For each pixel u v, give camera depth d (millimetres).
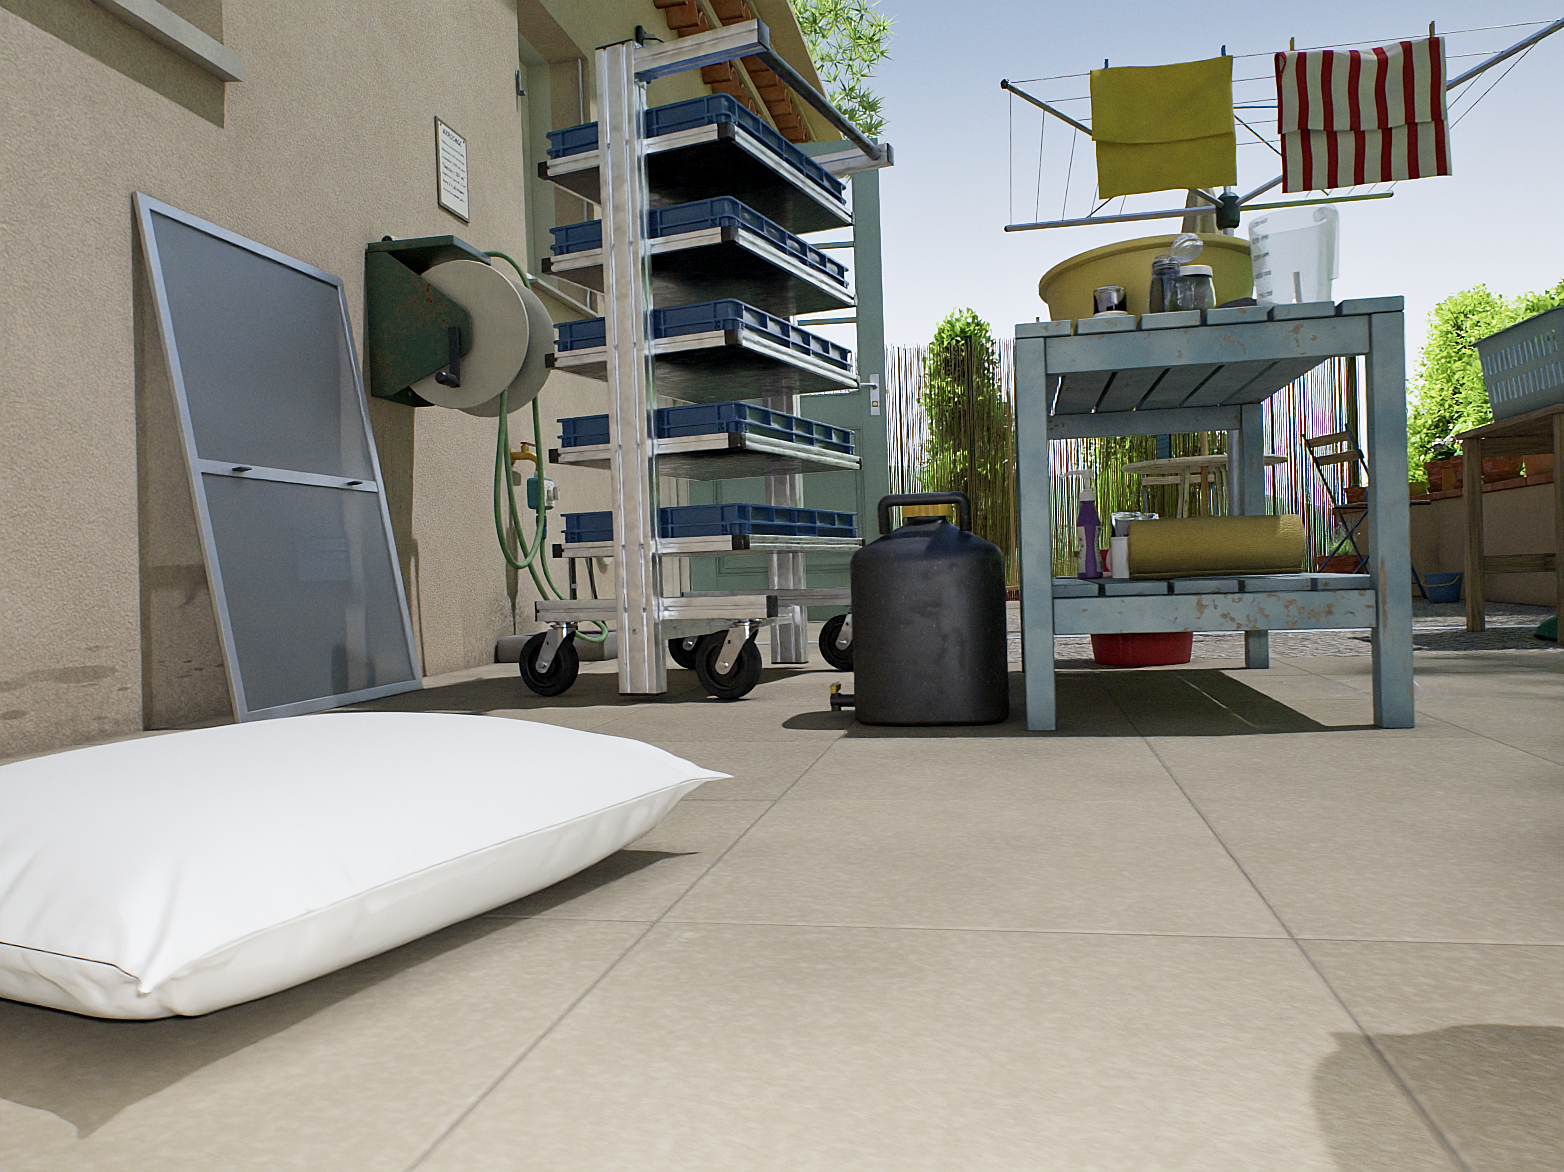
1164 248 1861
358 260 2623
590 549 2210
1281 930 705
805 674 2560
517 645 3234
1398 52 3144
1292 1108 478
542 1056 556
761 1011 603
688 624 2259
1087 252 1920
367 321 2653
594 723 1827
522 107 4126
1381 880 804
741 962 680
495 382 2616
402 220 2821
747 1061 542
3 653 1671
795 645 2709
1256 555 1687
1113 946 686
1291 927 710
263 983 586
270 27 2331
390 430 2737
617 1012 609
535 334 2760
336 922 606
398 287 2640
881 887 830
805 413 5092
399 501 2767
